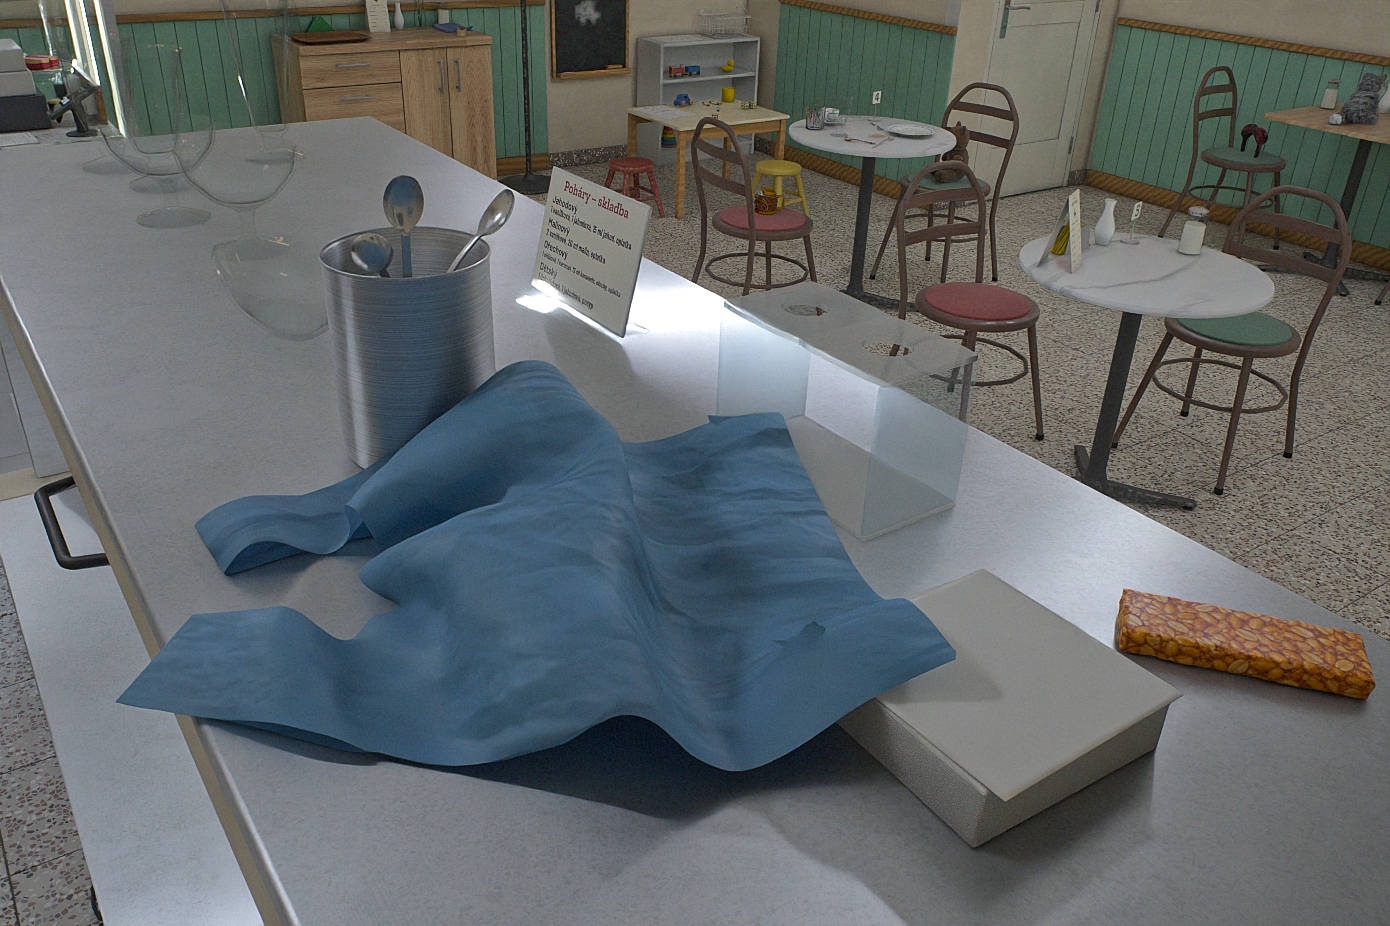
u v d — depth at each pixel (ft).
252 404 2.672
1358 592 10.142
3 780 7.604
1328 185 18.916
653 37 22.464
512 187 20.870
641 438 2.584
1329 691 1.850
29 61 12.900
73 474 2.922
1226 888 1.496
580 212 3.206
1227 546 10.759
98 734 3.732
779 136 20.258
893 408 2.770
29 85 11.248
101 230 3.792
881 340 15.068
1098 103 22.139
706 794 1.615
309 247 3.707
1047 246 10.221
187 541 2.146
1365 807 1.635
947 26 19.279
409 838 1.525
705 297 3.415
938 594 1.884
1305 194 11.544
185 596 1.992
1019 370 14.331
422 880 1.464
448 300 2.237
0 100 11.134
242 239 3.758
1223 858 1.542
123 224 3.858
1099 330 15.661
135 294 3.280
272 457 2.447
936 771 1.566
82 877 6.923
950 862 1.520
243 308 3.211
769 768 1.665
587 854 1.511
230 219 3.948
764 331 3.188
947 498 2.387
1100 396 13.709
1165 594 2.098
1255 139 18.337
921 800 1.613
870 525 2.280
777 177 19.330
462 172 4.616
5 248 3.598
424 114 19.102
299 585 2.032
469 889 1.454
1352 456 12.516
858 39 21.115
